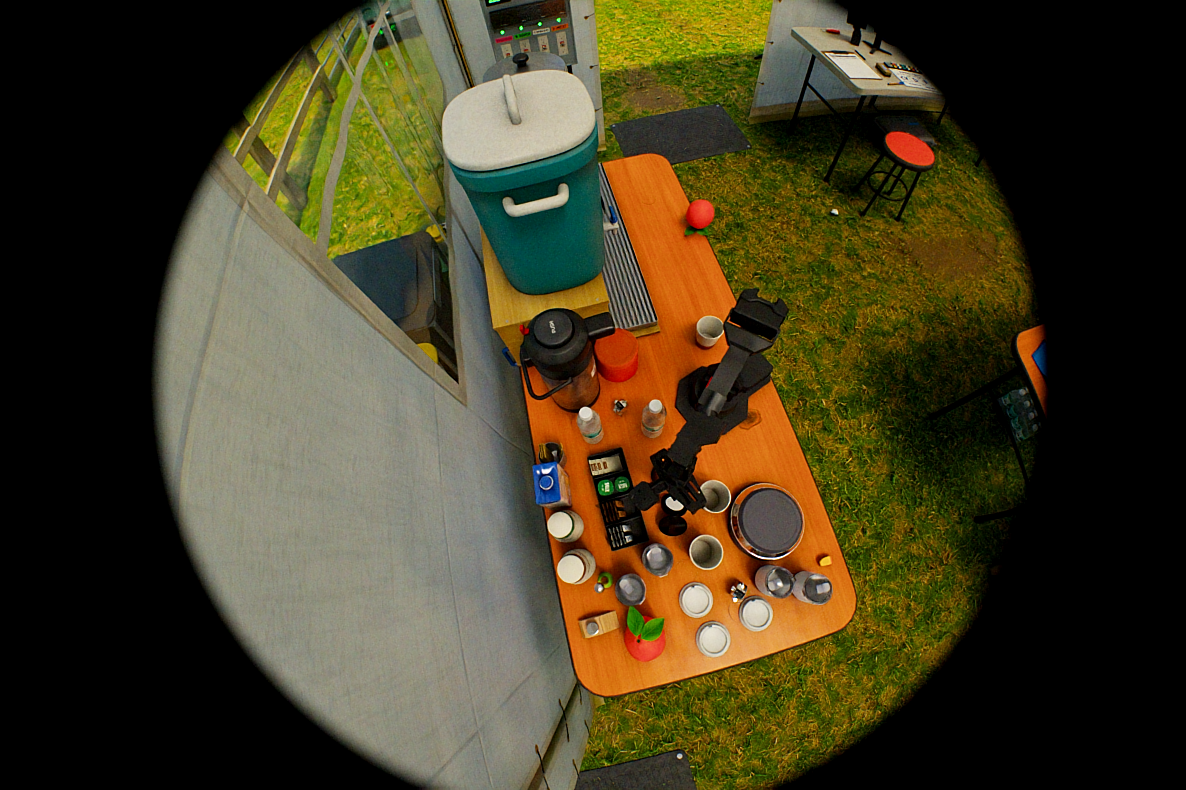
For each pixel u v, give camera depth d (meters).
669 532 0.998
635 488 0.792
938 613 1.432
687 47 3.238
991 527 1.536
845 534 1.616
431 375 0.750
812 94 2.579
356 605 0.383
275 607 0.279
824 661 1.427
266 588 0.276
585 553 0.920
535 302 1.033
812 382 1.903
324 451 0.401
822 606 0.904
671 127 2.749
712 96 2.888
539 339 0.833
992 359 1.858
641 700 1.438
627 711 1.426
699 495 0.797
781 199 2.394
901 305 2.031
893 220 2.272
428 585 0.544
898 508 1.632
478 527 0.802
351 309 0.521
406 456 0.581
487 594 0.748
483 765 0.503
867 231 2.249
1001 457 1.655
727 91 2.907
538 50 1.727
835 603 0.903
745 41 3.246
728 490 0.951
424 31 1.267
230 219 0.323
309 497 0.361
